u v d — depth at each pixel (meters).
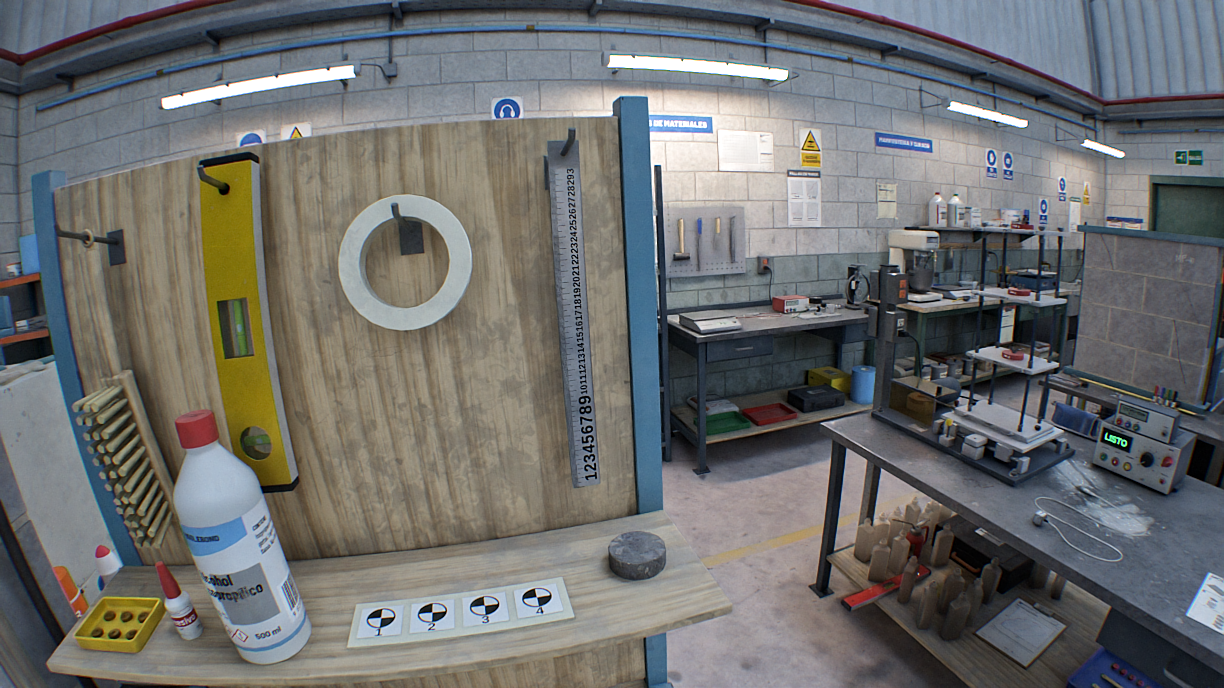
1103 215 5.105
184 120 2.320
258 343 0.376
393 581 0.452
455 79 2.814
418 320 0.404
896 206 3.949
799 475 2.962
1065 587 1.427
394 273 0.458
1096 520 0.992
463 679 0.566
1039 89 4.070
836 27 3.273
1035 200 4.550
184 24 2.166
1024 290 1.334
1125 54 4.292
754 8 3.260
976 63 3.973
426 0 2.497
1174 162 4.014
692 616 0.411
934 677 1.401
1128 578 0.770
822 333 3.426
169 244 0.380
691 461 3.243
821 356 3.995
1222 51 3.055
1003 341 3.776
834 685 1.459
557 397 0.531
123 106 2.137
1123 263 2.071
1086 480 1.182
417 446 0.496
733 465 3.154
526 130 0.468
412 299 0.468
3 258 1.828
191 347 0.405
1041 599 1.407
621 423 0.558
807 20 3.197
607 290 0.524
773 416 3.362
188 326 0.401
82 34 1.810
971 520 1.162
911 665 1.478
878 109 3.724
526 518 0.547
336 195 0.427
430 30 2.655
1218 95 3.193
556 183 0.439
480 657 0.363
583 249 0.458
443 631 0.386
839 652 1.605
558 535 0.541
